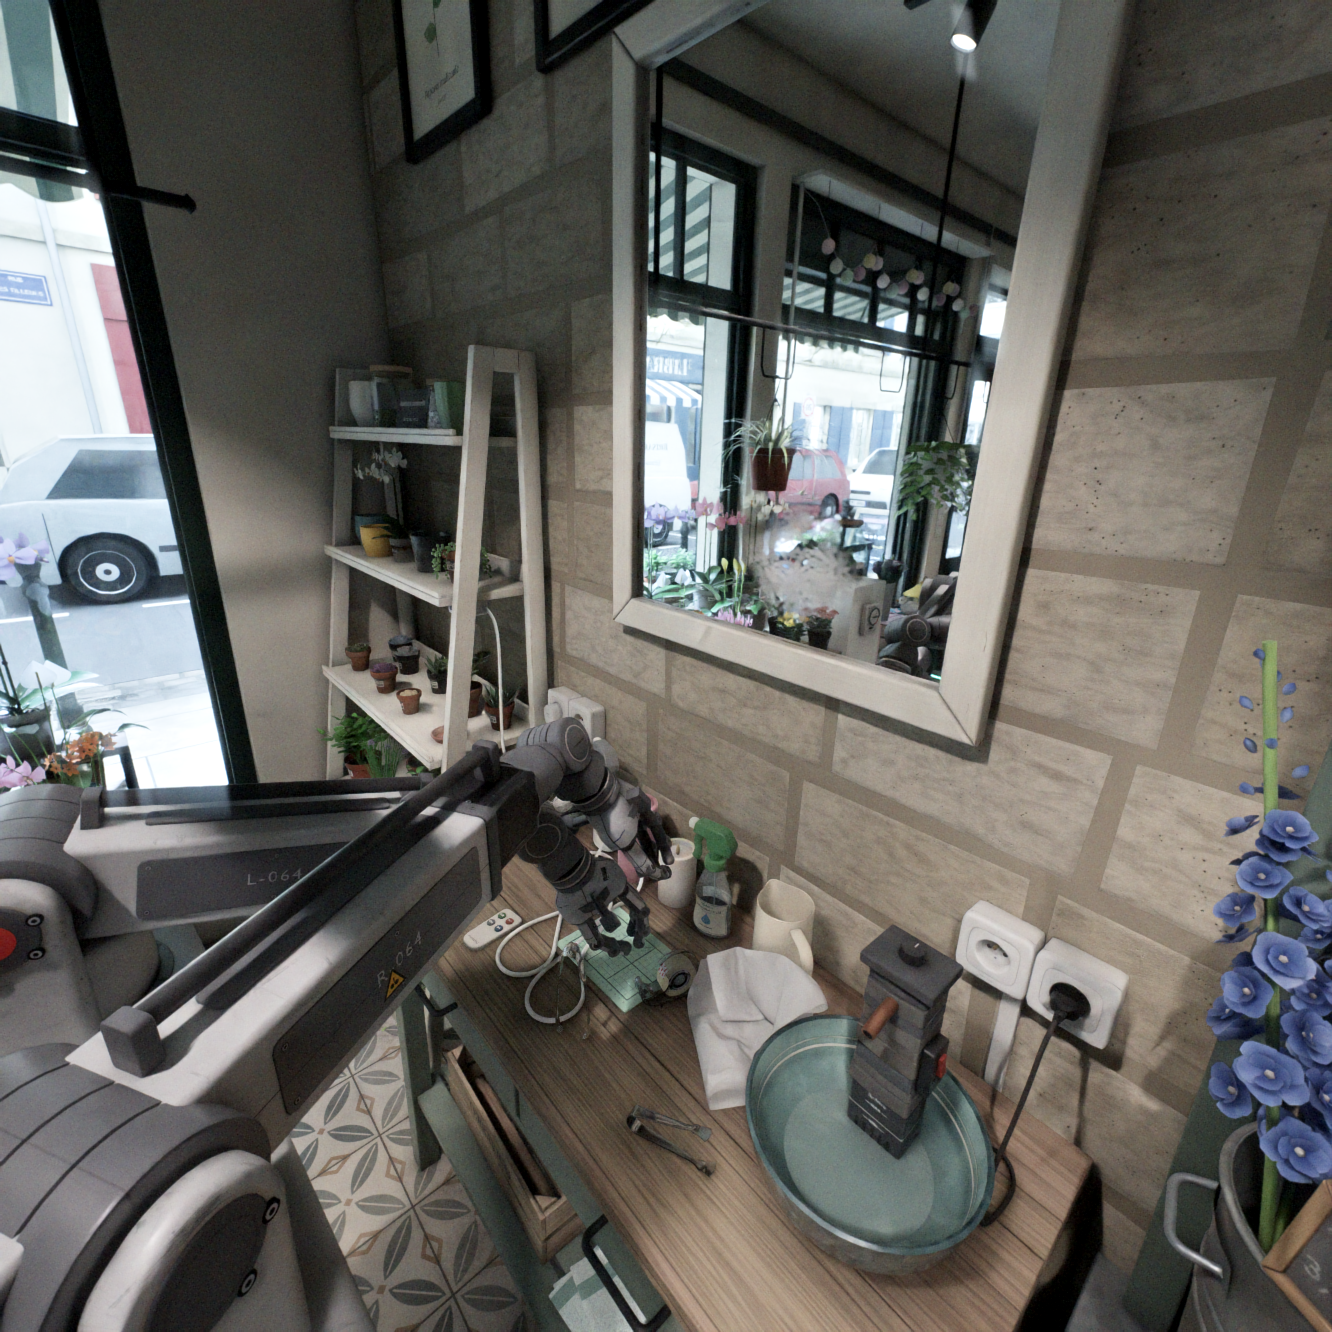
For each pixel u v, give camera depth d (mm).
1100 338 635
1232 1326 471
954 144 680
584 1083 841
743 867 1169
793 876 1079
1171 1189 536
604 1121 795
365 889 462
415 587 1388
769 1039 808
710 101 889
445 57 1347
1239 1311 465
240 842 577
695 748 1205
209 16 1472
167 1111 313
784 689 1015
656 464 1106
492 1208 1226
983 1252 681
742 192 879
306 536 1851
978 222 677
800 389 870
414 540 1524
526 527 1373
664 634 1149
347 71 1655
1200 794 647
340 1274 404
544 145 1191
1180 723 648
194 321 1578
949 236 699
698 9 855
